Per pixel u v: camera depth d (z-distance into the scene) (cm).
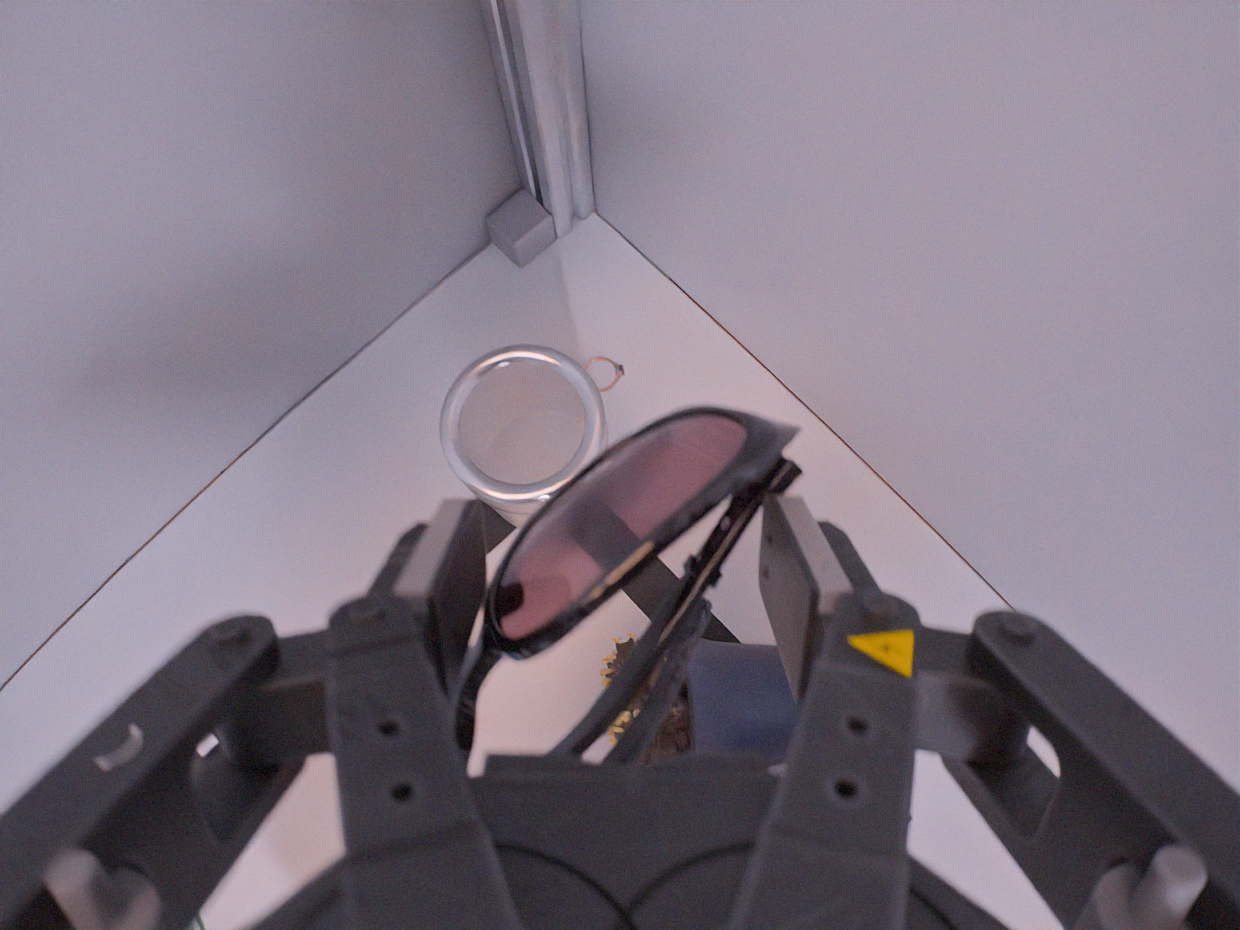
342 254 32.9
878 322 27.8
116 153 20.4
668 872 6.0
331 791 34.1
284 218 28.4
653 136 30.8
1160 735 7.0
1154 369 18.2
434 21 26.2
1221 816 5.9
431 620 10.6
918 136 19.3
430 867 5.1
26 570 30.8
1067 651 8.6
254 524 37.7
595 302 40.7
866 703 7.2
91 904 5.5
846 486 37.8
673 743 28.4
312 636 10.0
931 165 19.7
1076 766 7.2
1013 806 8.6
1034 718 7.9
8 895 5.1
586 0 26.7
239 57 21.3
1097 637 30.8
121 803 6.4
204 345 30.3
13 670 35.3
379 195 31.8
